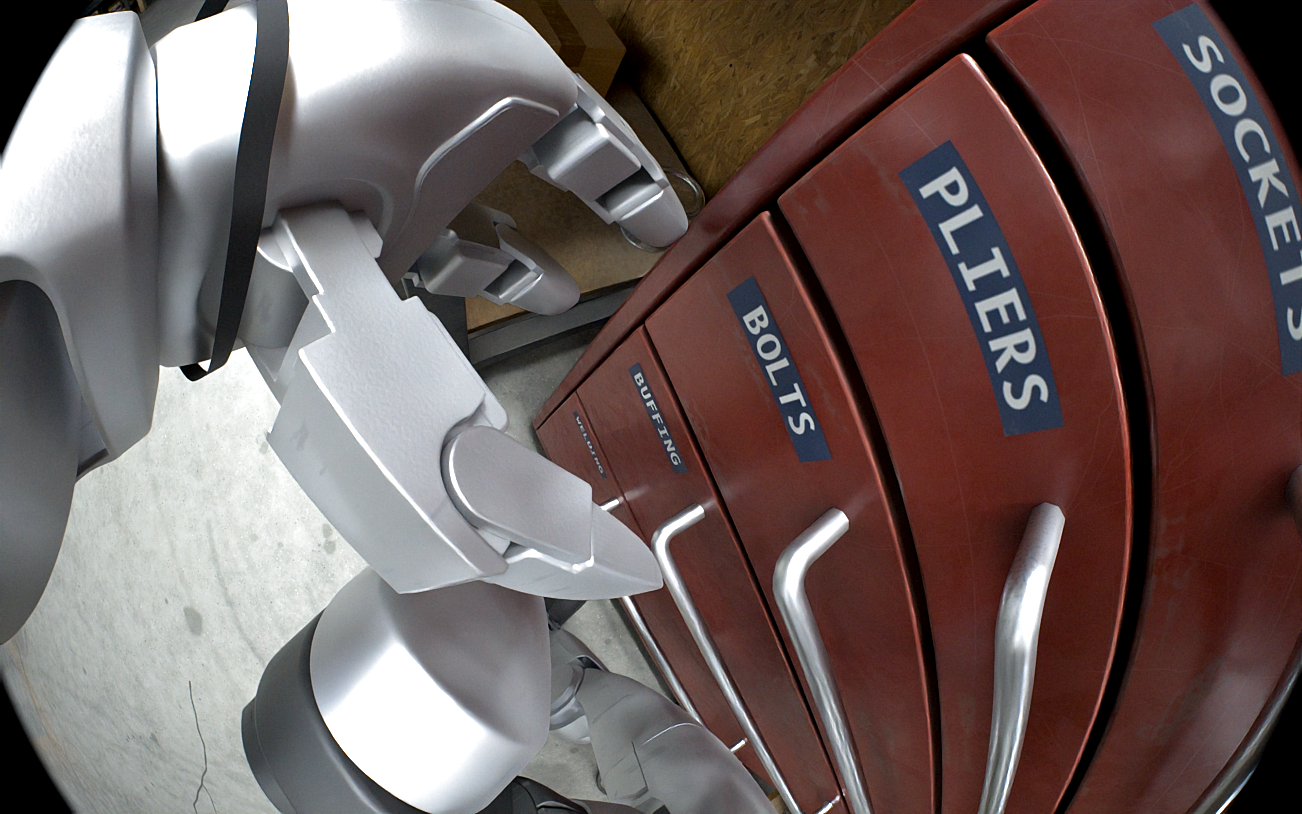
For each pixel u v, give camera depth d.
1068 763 0.053
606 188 0.106
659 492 0.297
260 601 0.486
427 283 0.113
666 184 0.119
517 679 0.115
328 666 0.073
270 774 0.051
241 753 0.342
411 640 0.087
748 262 0.137
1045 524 0.065
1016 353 0.069
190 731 0.277
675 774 0.200
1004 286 0.066
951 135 0.059
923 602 0.126
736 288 0.147
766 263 0.130
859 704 0.172
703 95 0.633
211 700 0.350
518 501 0.052
